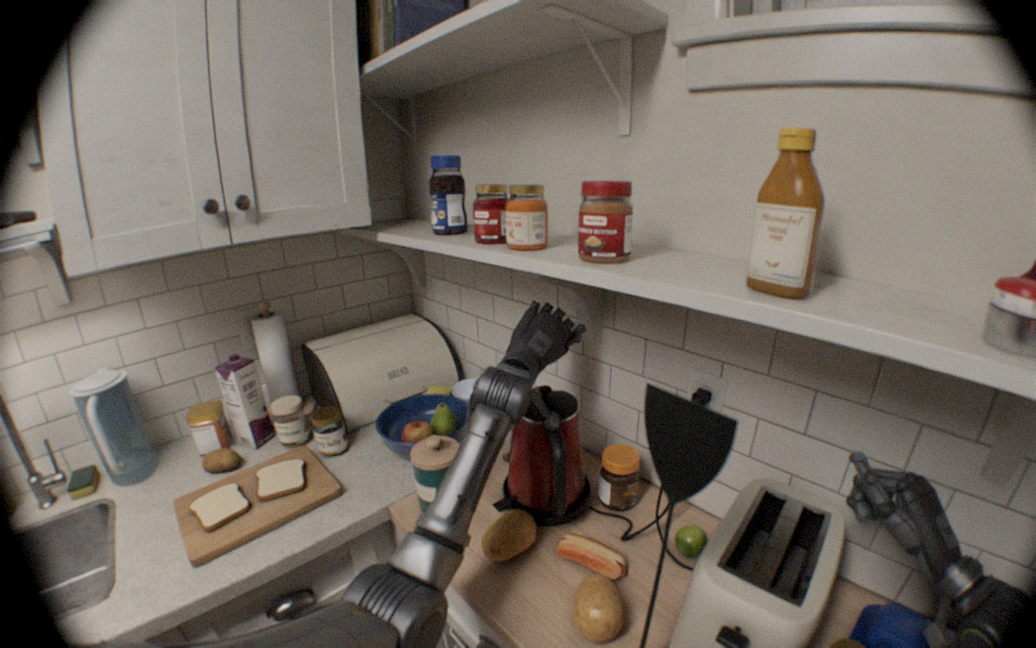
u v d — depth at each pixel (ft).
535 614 1.995
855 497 1.555
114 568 1.966
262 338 3.374
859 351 1.774
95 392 2.387
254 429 3.194
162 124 2.035
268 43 2.310
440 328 4.472
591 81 2.438
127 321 2.835
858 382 1.807
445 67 2.826
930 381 1.569
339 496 2.767
